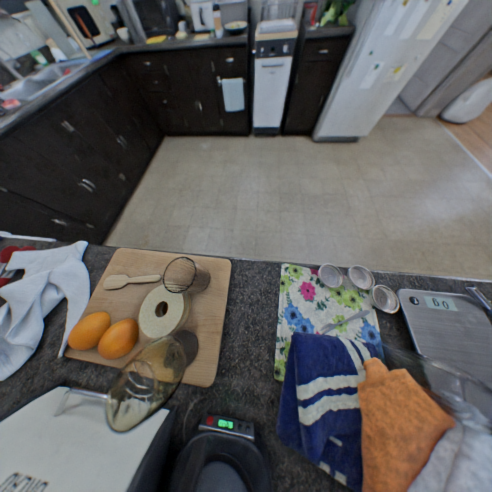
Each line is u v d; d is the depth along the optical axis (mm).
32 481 148
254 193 1620
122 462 164
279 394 232
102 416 206
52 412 205
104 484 149
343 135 1779
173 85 1632
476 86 1702
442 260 1161
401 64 1217
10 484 146
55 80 1066
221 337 268
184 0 1328
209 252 1332
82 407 216
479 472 134
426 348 231
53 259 356
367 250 1240
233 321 282
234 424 205
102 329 264
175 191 1719
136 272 322
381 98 1428
